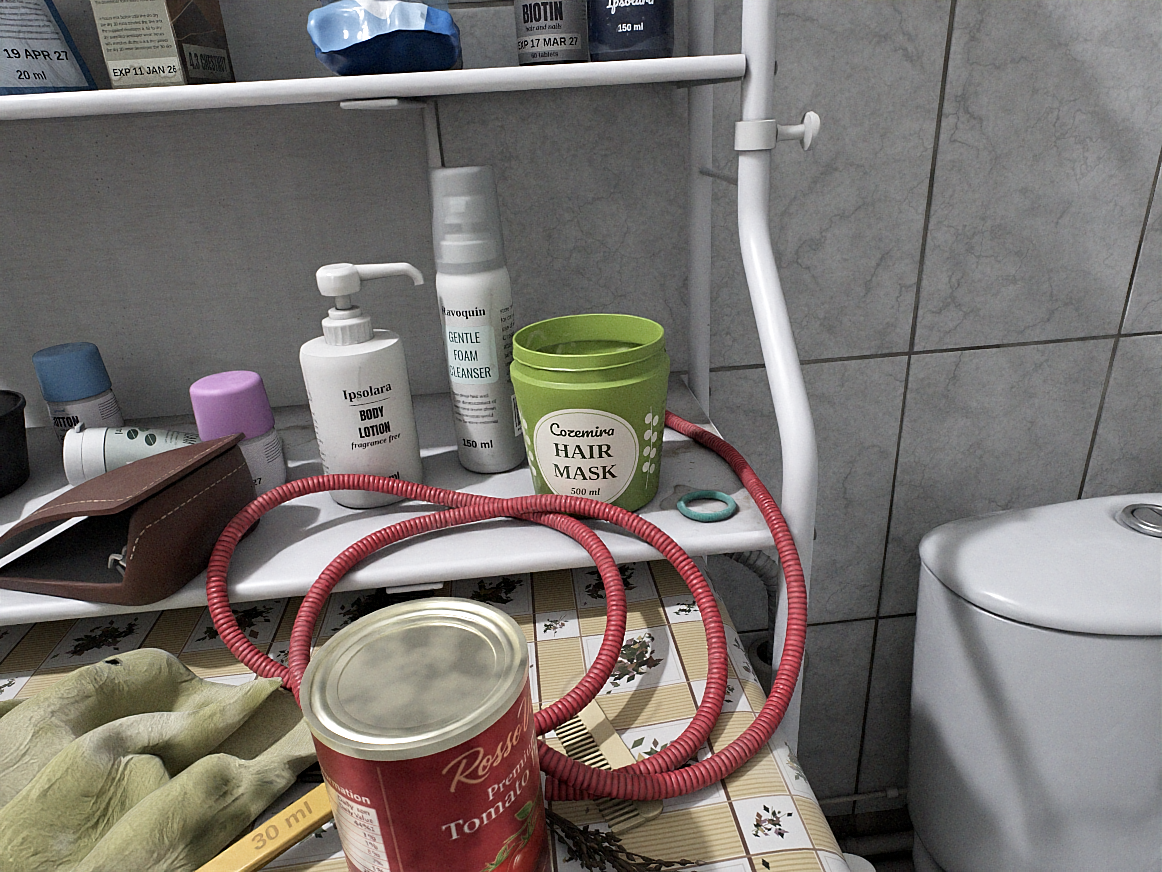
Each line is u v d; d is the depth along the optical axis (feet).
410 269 1.515
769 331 1.444
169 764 1.133
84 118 1.860
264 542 1.486
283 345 2.183
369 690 0.794
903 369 2.366
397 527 1.424
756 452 2.432
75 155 1.939
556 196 2.061
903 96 2.043
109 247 2.034
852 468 2.490
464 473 1.720
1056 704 2.033
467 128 1.972
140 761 1.086
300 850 1.037
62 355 1.853
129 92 1.330
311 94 1.355
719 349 2.280
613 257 2.141
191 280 2.087
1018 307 2.318
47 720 1.089
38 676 1.404
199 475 1.372
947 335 2.333
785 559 1.344
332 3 1.424
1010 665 2.040
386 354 1.491
